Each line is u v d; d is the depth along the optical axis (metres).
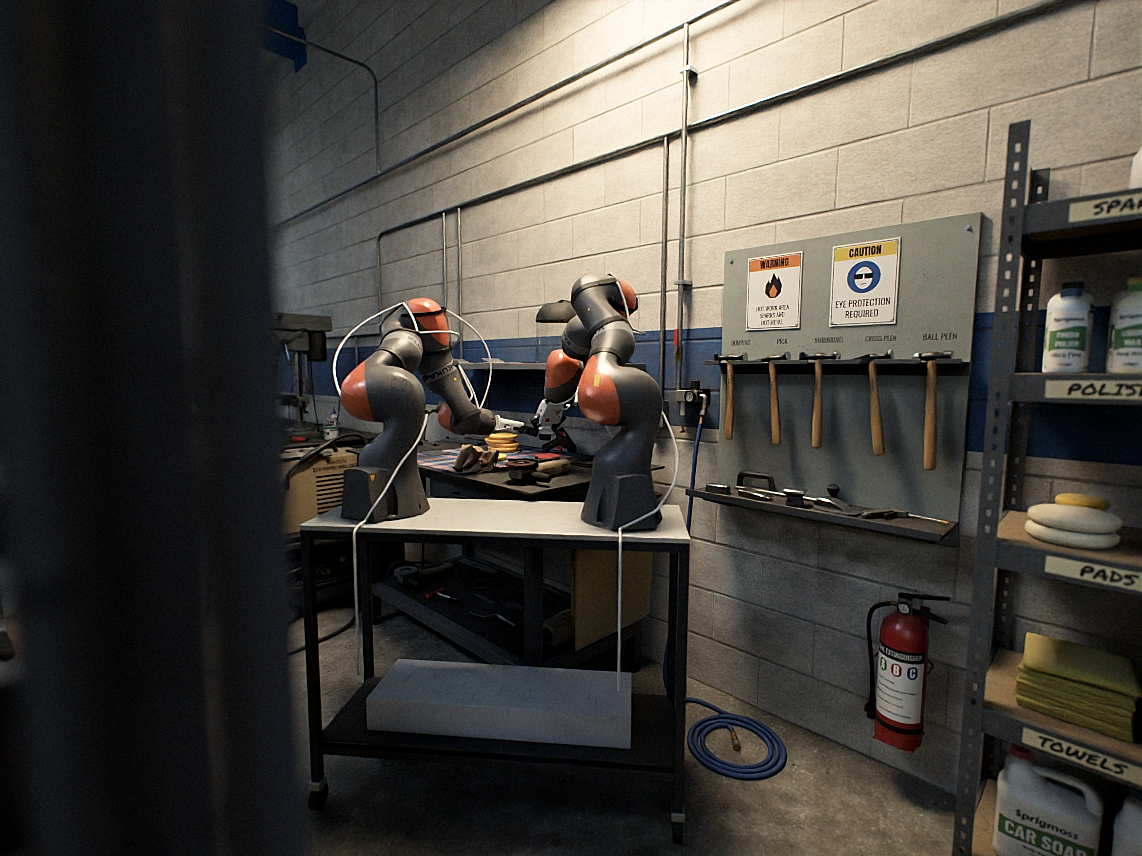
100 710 0.185
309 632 1.625
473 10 3.119
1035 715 1.300
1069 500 1.399
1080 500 1.383
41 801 0.174
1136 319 1.154
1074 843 1.284
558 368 2.106
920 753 1.812
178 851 0.224
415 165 3.634
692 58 2.206
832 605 1.974
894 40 1.725
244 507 0.273
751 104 2.028
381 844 1.564
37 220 0.163
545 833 1.603
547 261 2.848
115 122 0.194
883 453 1.739
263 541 0.280
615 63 2.467
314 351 3.980
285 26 4.567
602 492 1.601
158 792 0.218
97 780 0.183
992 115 1.573
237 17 0.256
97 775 0.183
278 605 0.287
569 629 2.277
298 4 4.598
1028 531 1.323
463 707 1.669
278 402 0.281
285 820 0.298
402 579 2.814
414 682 1.788
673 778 1.556
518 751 1.618
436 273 3.551
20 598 0.163
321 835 1.593
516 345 3.061
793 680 2.093
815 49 1.886
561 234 2.767
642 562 2.218
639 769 1.572
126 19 0.194
